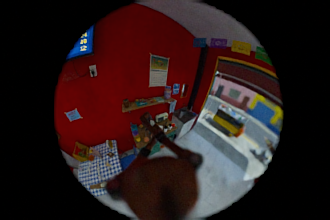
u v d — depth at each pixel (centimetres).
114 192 8.3
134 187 12.2
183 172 20.1
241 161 95.3
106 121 64.4
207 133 210.7
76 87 24.2
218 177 79.7
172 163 23.8
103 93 49.0
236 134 184.7
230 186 49.5
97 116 53.1
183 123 134.7
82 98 33.1
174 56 77.6
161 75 84.7
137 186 12.9
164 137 54.4
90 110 44.2
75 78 20.2
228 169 89.6
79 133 37.6
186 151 35.5
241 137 183.1
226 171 86.7
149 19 28.0
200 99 156.2
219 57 85.7
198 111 171.1
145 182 15.0
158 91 97.4
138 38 39.4
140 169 19.4
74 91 23.7
